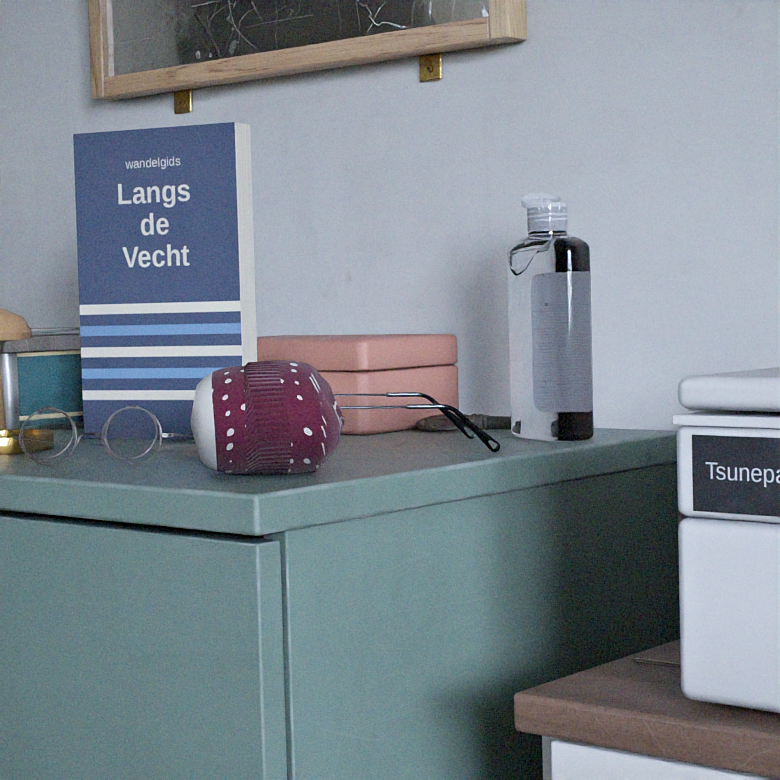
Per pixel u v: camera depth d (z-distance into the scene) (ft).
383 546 3.149
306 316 4.753
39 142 5.476
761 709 2.570
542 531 3.536
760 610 2.552
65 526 3.243
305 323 4.757
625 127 4.039
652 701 2.710
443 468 3.263
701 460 2.602
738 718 2.589
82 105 5.327
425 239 4.457
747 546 2.560
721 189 3.882
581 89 4.113
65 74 5.372
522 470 3.456
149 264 4.038
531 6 4.194
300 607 2.981
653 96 3.984
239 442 3.107
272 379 3.131
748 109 3.826
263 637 2.922
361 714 3.109
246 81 4.852
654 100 3.983
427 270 4.459
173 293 4.016
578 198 4.137
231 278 3.951
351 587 3.083
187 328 4.007
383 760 3.158
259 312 4.872
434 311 4.452
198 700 3.027
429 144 4.430
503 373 4.317
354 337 4.184
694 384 2.613
